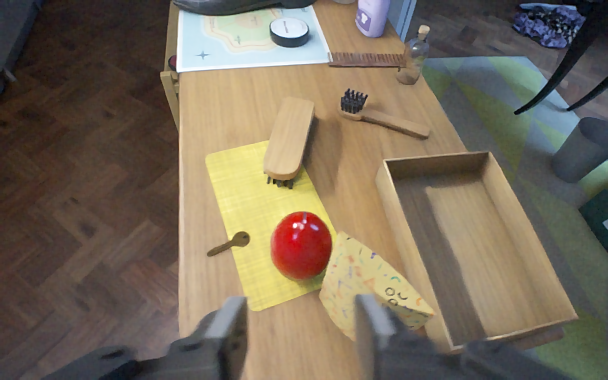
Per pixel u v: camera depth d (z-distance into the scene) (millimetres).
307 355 363
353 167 511
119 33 2117
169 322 1196
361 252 272
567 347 1237
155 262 1312
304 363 359
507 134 1855
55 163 1528
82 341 1129
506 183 459
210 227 438
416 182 499
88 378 70
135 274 1280
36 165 1513
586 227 1553
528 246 428
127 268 1290
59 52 1979
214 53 634
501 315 399
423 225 460
